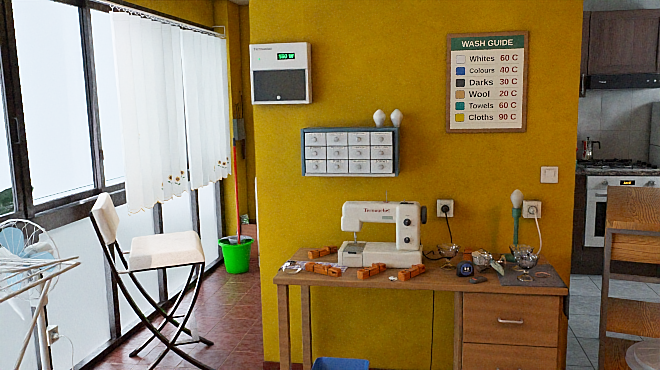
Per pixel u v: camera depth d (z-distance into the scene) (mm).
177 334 3108
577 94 2693
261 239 3096
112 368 3321
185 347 3583
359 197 2961
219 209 5384
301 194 3015
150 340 3487
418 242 2613
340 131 2760
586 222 4630
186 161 4324
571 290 4461
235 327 3879
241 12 5481
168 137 3996
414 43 2787
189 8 4686
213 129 4907
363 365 2824
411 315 3015
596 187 4572
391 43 2807
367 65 2845
